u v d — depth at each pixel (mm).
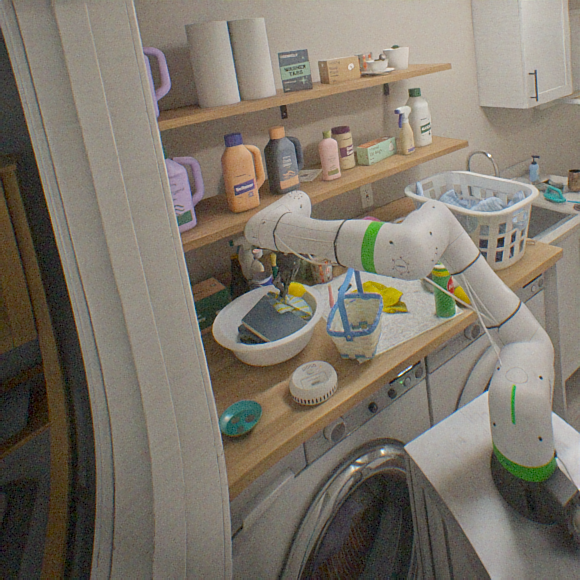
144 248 647
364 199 2220
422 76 2416
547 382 1057
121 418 643
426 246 1058
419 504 1172
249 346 1312
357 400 1240
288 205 1338
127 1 621
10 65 1377
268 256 1915
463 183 2109
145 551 684
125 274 623
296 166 1714
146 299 642
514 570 955
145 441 665
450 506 1041
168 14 1639
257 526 1169
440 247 1109
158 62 1468
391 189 2330
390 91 2288
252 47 1608
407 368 1349
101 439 638
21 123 1400
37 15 557
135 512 669
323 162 1765
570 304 2312
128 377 644
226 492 751
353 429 1333
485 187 2019
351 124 2154
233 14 1782
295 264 1441
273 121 1910
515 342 1160
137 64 634
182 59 1677
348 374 1307
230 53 1582
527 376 1040
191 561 724
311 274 1867
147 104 644
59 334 1495
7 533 1509
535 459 999
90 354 618
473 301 1163
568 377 2330
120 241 618
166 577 695
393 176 2333
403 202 2363
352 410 1325
